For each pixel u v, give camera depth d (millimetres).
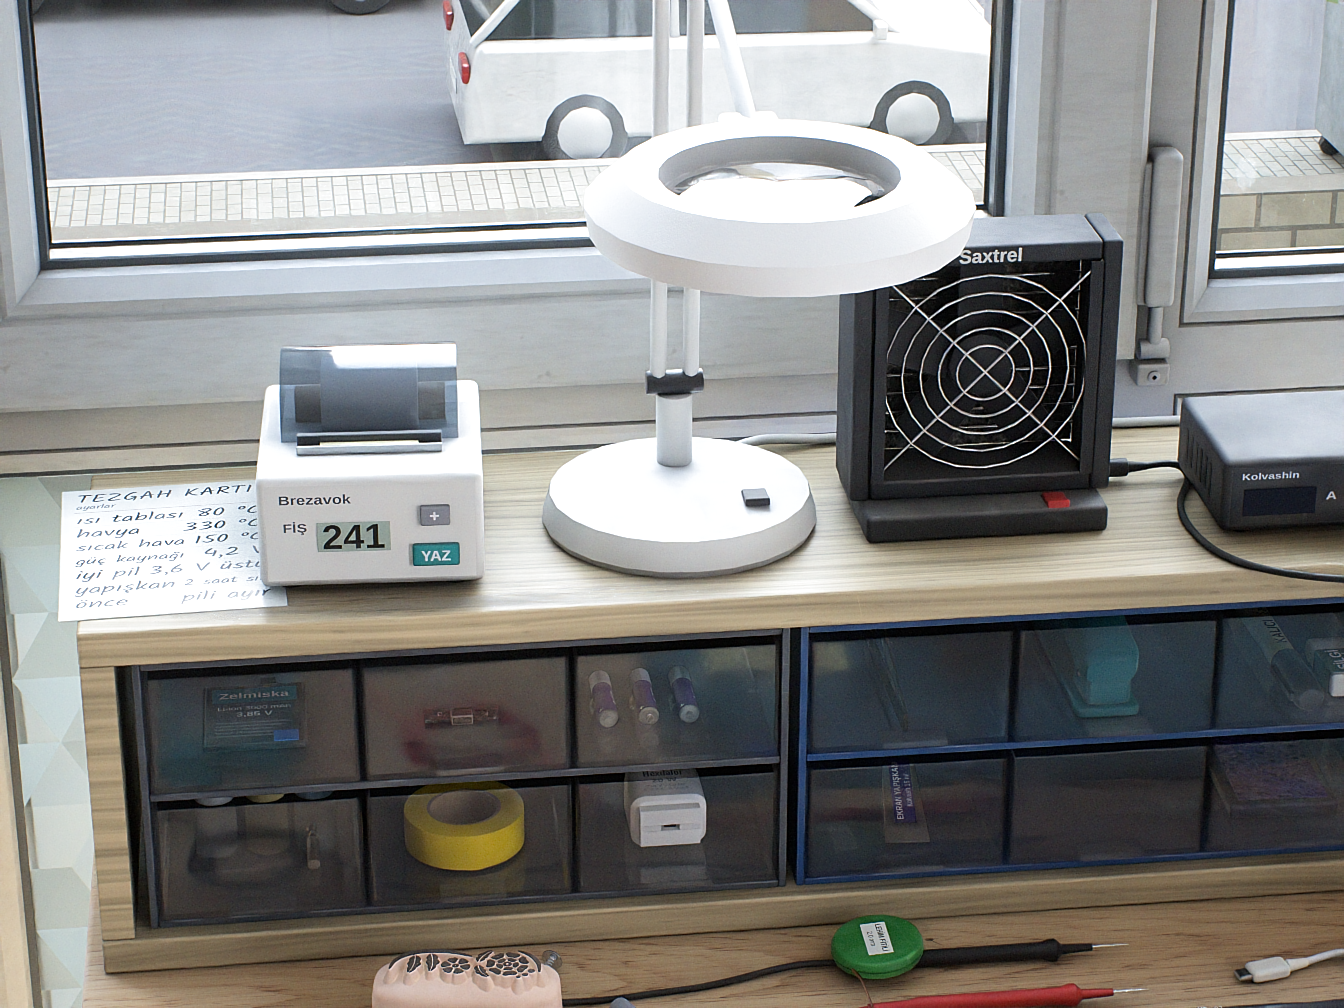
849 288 1143
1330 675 1585
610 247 1171
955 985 1524
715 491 1546
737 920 1564
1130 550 1539
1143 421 1677
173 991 1520
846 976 1531
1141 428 1678
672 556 1507
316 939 1539
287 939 1537
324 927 1538
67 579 1509
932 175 1190
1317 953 1550
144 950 1529
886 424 1587
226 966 1540
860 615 1504
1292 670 1583
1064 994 1502
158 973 1534
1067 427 1601
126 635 1461
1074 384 1589
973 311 1541
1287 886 1596
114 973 1534
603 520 1526
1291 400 1602
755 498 1535
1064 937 1563
